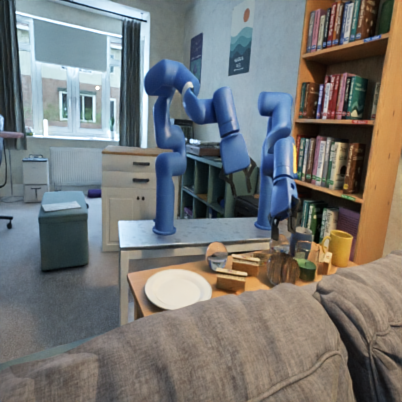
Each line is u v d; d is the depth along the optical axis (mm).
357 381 494
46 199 2516
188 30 4149
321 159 1754
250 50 2795
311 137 1965
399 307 566
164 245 1219
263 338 401
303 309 470
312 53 1764
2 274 2138
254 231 1470
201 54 3781
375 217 1549
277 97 1192
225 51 3226
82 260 2315
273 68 2499
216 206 2834
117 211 2609
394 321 551
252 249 1374
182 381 323
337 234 1084
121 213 2621
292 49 2286
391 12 1438
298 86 1874
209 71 3590
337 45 1636
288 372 388
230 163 952
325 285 591
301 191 2068
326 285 590
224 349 367
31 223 3163
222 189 2983
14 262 2321
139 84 4180
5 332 1585
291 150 1011
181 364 339
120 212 2617
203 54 3729
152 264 2497
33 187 3842
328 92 1695
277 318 438
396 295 587
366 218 1508
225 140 953
